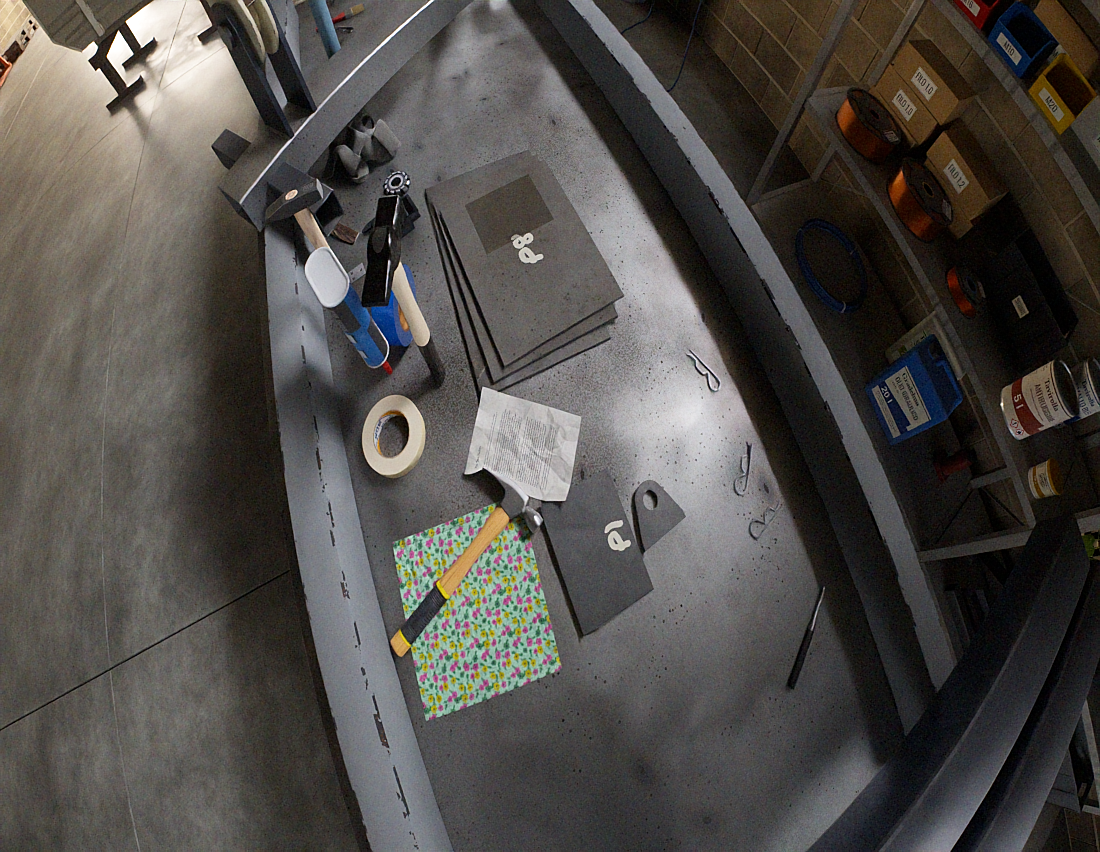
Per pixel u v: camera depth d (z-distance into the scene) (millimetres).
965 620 1227
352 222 856
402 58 842
